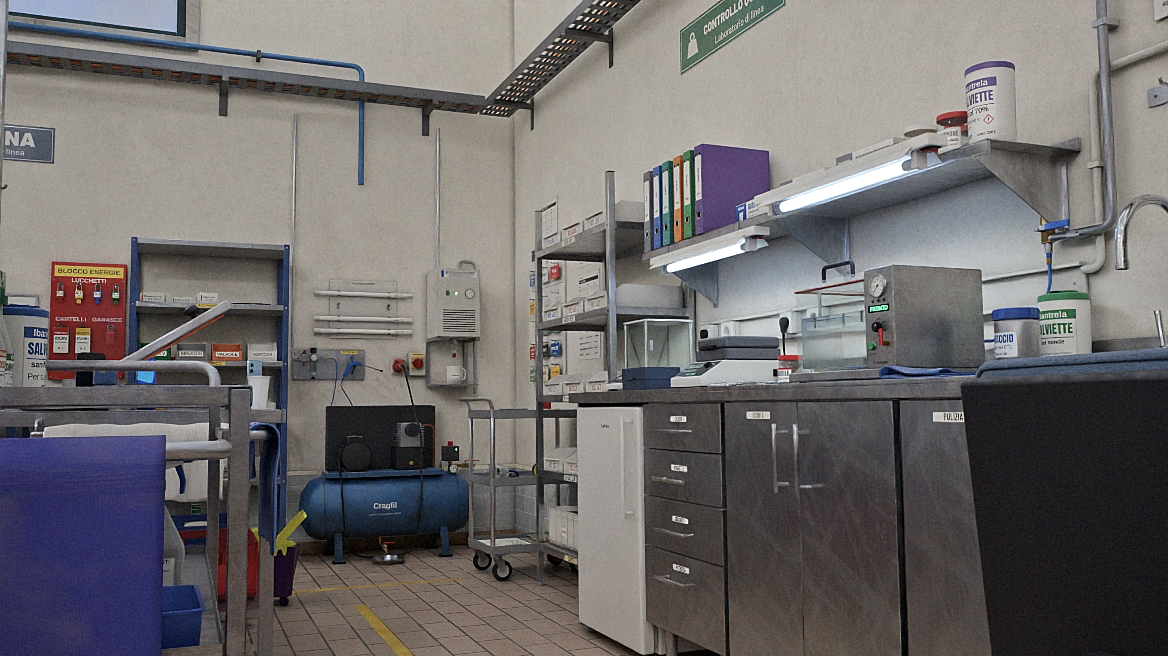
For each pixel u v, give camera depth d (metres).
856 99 3.127
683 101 4.216
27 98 5.315
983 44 2.633
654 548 3.094
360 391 5.880
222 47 5.648
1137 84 2.204
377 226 5.996
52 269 5.279
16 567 1.084
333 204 5.904
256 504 5.599
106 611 1.115
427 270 6.095
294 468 5.700
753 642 2.553
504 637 3.598
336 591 4.534
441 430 6.051
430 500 5.568
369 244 5.969
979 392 1.041
